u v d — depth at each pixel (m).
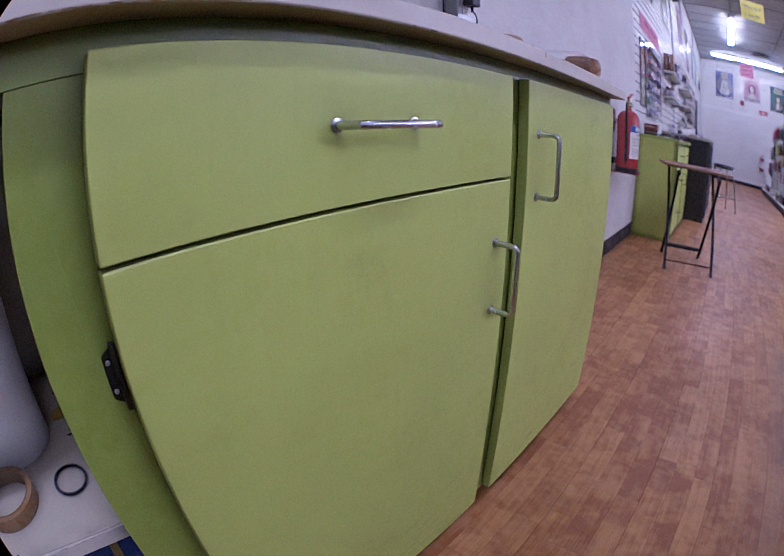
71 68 0.182
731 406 1.112
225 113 0.265
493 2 1.167
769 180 8.755
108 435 0.256
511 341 0.707
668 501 0.810
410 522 0.607
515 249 0.559
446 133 0.450
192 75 0.237
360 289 0.409
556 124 0.660
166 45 0.215
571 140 0.723
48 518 0.255
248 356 0.328
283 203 0.322
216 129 0.263
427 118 0.422
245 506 0.352
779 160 6.634
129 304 0.243
